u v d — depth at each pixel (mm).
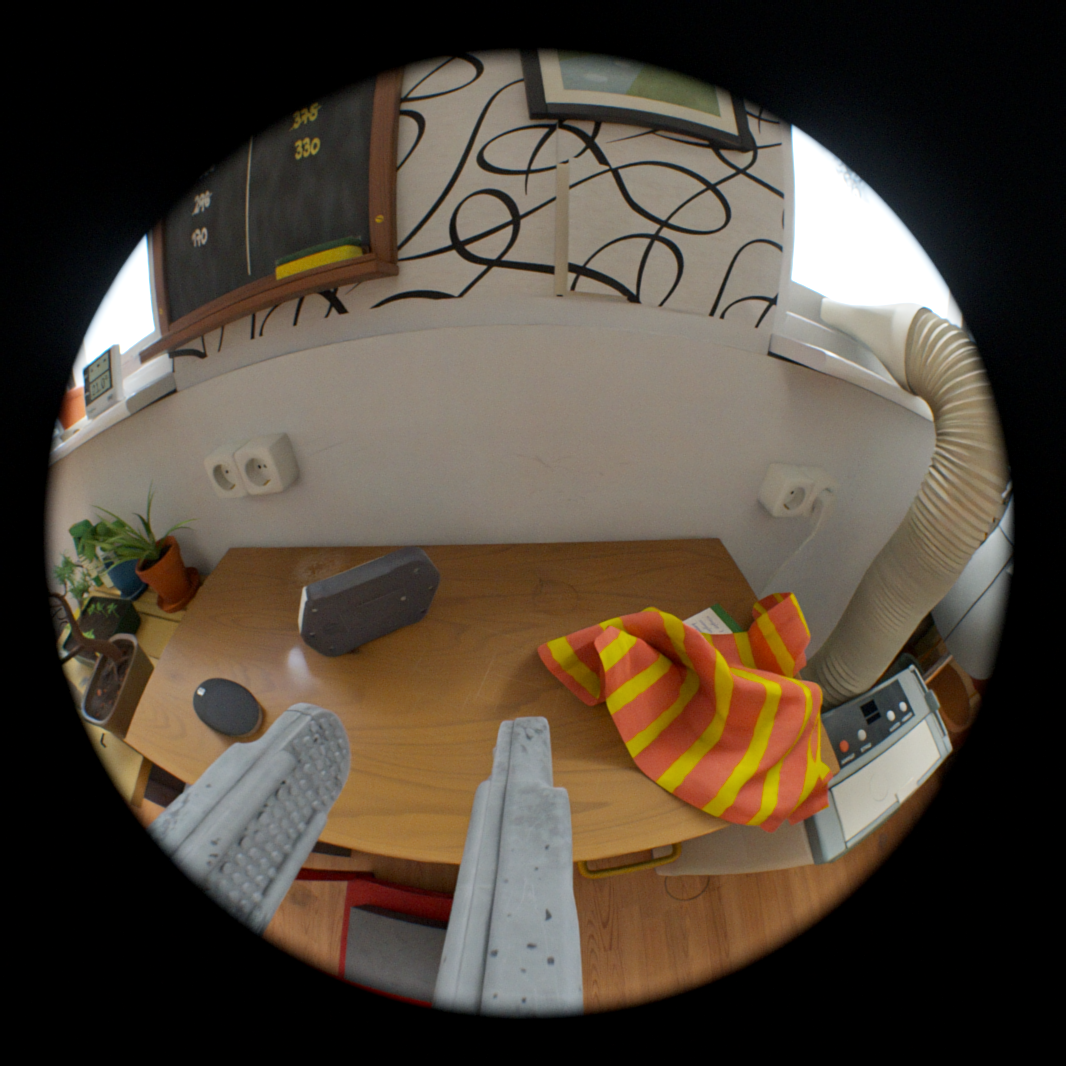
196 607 327
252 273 223
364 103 120
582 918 528
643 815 195
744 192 199
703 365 320
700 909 491
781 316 314
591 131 174
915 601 244
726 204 214
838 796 229
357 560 417
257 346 288
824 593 604
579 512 437
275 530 428
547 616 355
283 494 393
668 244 255
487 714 268
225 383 288
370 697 272
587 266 257
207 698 215
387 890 490
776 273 257
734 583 388
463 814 199
